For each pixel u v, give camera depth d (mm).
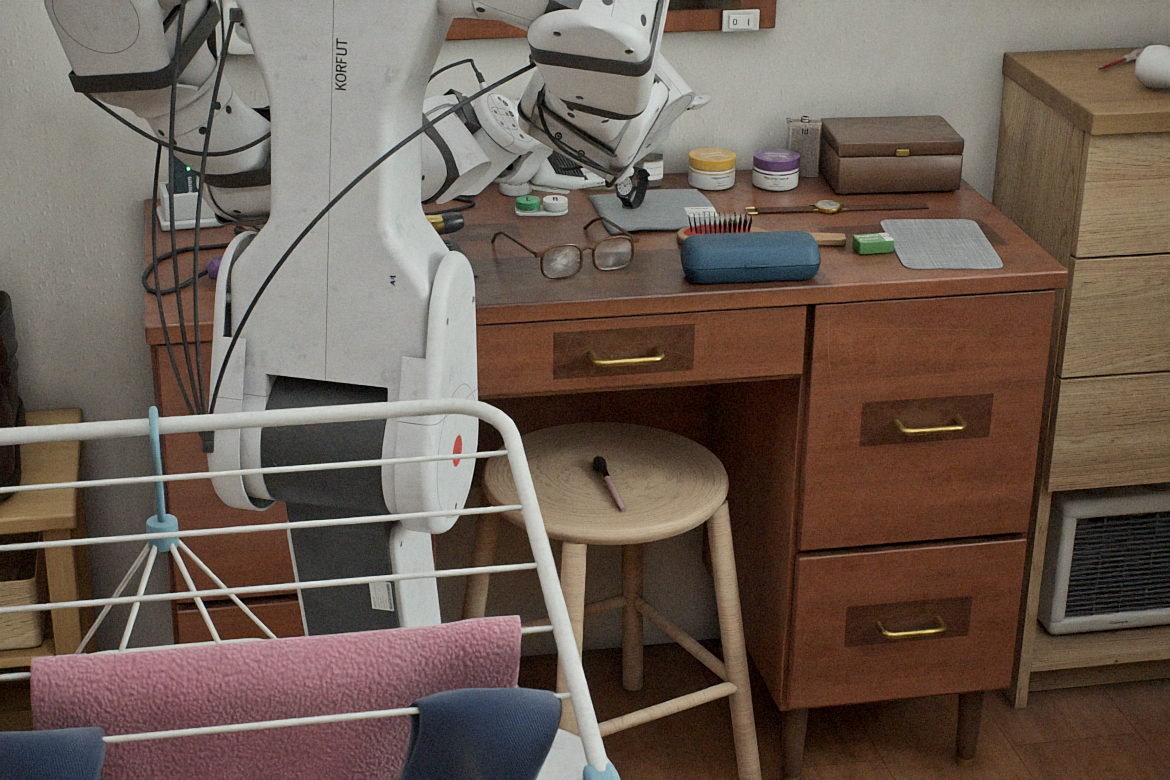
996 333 2509
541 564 1326
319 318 1844
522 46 2698
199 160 1959
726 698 2986
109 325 2745
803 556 2592
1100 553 2952
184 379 2327
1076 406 2756
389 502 1877
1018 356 2528
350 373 1852
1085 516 2917
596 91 1805
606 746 2869
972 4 2797
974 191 2753
